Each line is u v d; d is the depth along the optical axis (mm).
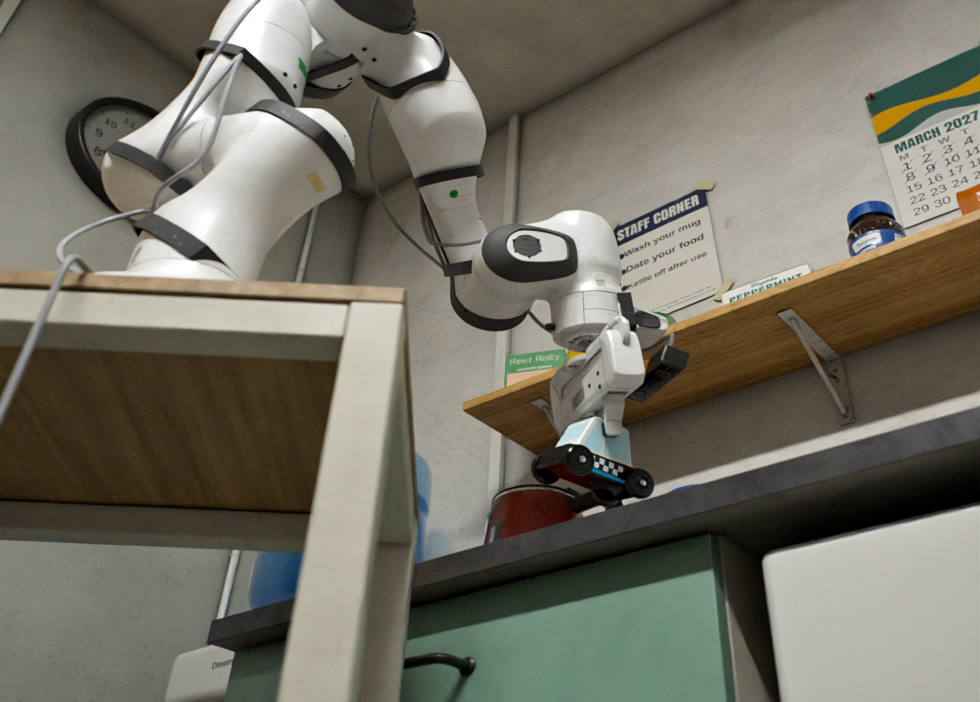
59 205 1973
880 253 1348
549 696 896
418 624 1043
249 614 1172
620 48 2341
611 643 887
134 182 1015
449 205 1305
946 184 1598
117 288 689
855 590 776
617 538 915
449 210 1305
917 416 1413
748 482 852
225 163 961
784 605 805
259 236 962
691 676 823
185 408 817
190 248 895
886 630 745
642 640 869
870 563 780
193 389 792
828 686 748
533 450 1814
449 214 1305
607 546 930
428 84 1236
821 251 1685
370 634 894
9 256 1841
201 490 940
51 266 1903
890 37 1865
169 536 952
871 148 1743
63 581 1676
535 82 2431
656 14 2261
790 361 1558
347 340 669
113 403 813
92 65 2189
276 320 679
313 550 571
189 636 1819
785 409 1556
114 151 1021
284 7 1146
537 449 1811
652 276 1900
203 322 675
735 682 817
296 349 686
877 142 1742
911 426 789
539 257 1171
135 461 895
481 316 1260
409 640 1038
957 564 740
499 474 1841
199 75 1072
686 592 869
